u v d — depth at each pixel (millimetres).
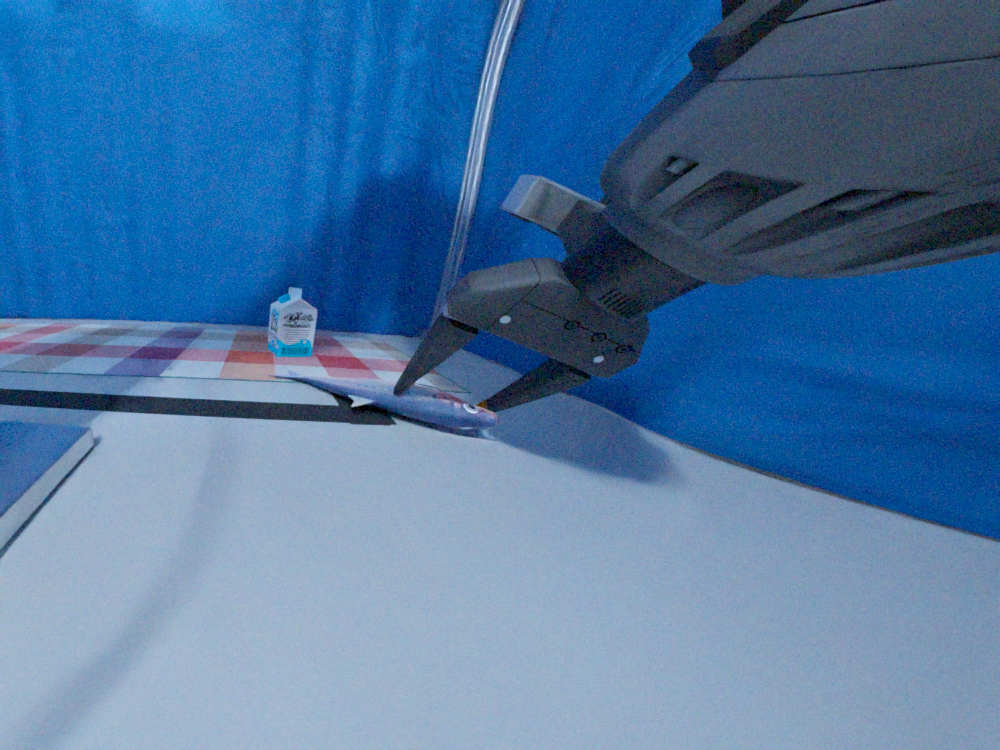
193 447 217
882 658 102
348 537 147
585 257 121
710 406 245
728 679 87
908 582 133
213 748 68
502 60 474
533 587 117
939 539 165
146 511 154
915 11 58
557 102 393
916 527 172
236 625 103
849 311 198
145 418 254
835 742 80
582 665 87
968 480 176
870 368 193
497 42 463
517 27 457
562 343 156
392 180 609
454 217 638
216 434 237
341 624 105
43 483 151
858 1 62
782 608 111
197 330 644
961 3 57
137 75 504
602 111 336
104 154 572
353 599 115
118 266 680
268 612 109
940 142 59
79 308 720
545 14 416
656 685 83
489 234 576
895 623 114
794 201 67
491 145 536
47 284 687
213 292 709
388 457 220
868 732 84
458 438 253
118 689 79
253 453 215
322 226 650
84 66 492
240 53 498
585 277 122
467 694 81
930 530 171
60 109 527
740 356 230
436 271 696
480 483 193
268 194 621
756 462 224
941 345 183
